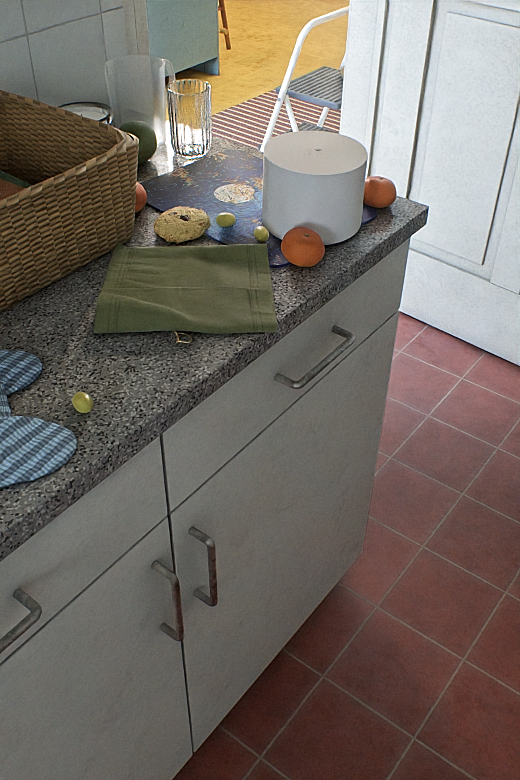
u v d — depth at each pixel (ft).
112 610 2.841
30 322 2.806
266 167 3.144
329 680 4.883
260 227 3.209
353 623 5.199
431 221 7.189
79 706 2.937
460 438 6.575
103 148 3.169
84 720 3.016
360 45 6.904
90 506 2.460
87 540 2.525
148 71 4.500
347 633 5.141
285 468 3.591
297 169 3.040
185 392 2.520
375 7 6.631
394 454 6.423
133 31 4.287
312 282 3.024
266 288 2.974
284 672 4.923
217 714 4.228
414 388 7.072
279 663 4.970
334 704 4.761
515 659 5.000
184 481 2.880
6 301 2.832
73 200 2.856
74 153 3.293
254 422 3.144
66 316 2.837
